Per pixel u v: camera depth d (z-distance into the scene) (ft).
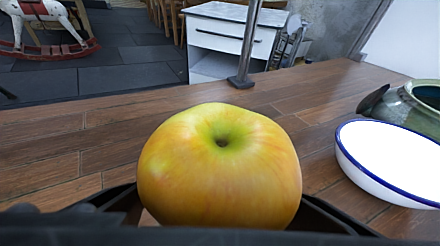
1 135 0.997
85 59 7.623
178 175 0.180
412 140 0.992
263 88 1.651
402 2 1.977
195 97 1.443
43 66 6.840
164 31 11.835
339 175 0.964
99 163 0.905
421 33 1.917
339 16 4.557
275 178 0.184
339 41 4.684
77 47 8.134
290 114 1.362
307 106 1.466
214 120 0.251
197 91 1.518
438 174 0.900
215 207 0.173
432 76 1.928
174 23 9.319
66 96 5.596
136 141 1.032
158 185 0.185
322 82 1.829
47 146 0.963
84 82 6.288
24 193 0.777
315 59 5.317
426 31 1.887
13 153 0.918
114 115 1.190
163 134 0.212
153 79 6.913
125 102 1.310
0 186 0.793
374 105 1.230
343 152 0.833
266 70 2.808
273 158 0.196
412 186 0.929
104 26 11.259
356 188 0.913
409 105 1.072
